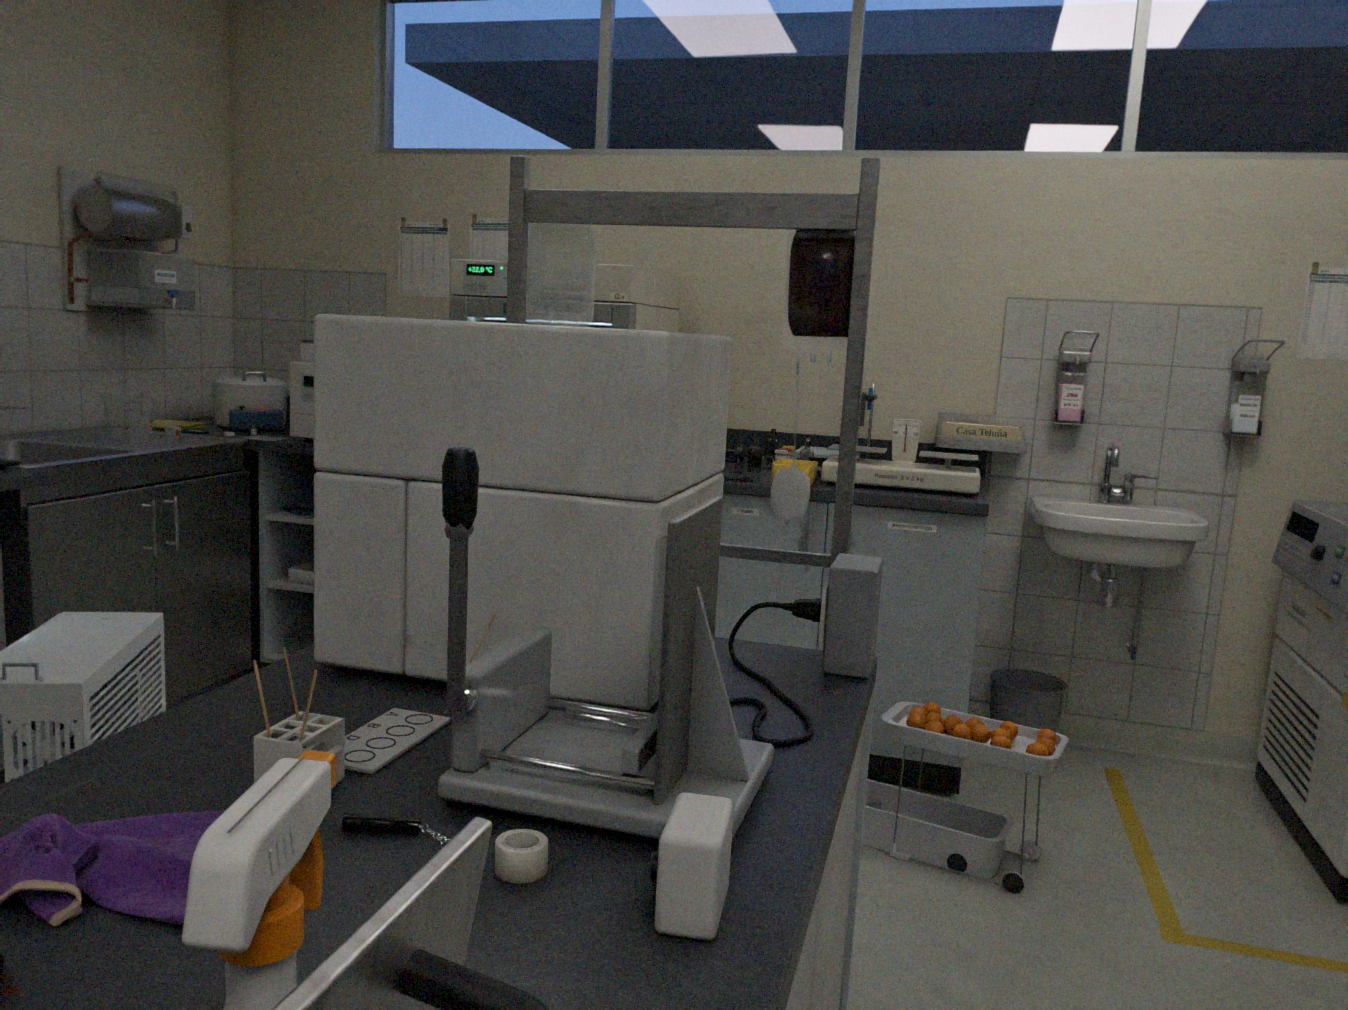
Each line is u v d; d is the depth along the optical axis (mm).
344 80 4068
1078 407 3448
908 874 2699
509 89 6244
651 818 865
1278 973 2343
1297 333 3327
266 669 1263
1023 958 2350
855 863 1476
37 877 729
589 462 1135
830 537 3128
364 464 1208
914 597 3087
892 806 2965
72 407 3594
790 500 1654
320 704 1158
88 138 3564
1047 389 3541
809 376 3752
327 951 706
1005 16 4919
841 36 5123
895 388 3679
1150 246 3404
